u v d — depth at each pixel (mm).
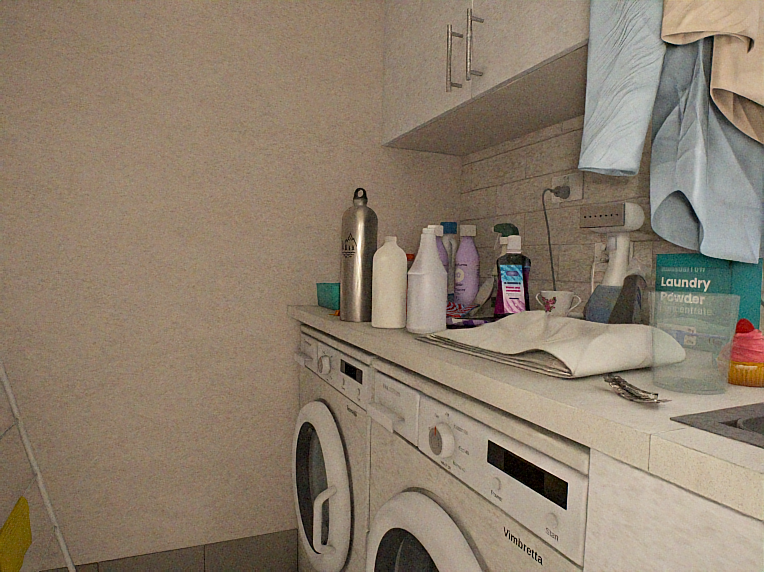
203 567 1568
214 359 1564
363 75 1715
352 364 1173
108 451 1455
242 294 1589
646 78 522
